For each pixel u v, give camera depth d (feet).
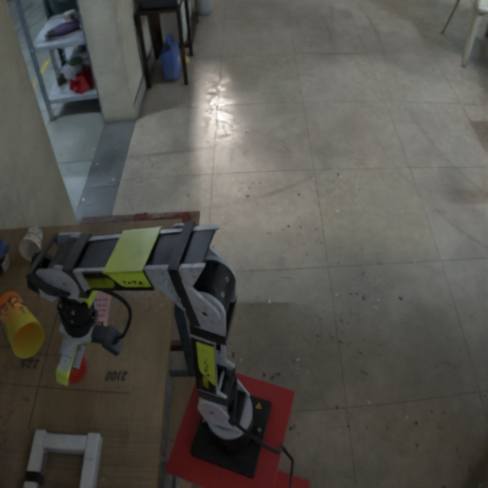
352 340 5.953
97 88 9.268
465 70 10.342
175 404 4.798
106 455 2.550
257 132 8.795
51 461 2.515
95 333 2.522
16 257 3.536
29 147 4.587
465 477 4.734
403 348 5.837
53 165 5.220
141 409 2.736
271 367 5.760
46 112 9.696
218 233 7.201
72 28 8.540
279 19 12.051
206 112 9.287
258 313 6.270
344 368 5.708
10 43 4.099
